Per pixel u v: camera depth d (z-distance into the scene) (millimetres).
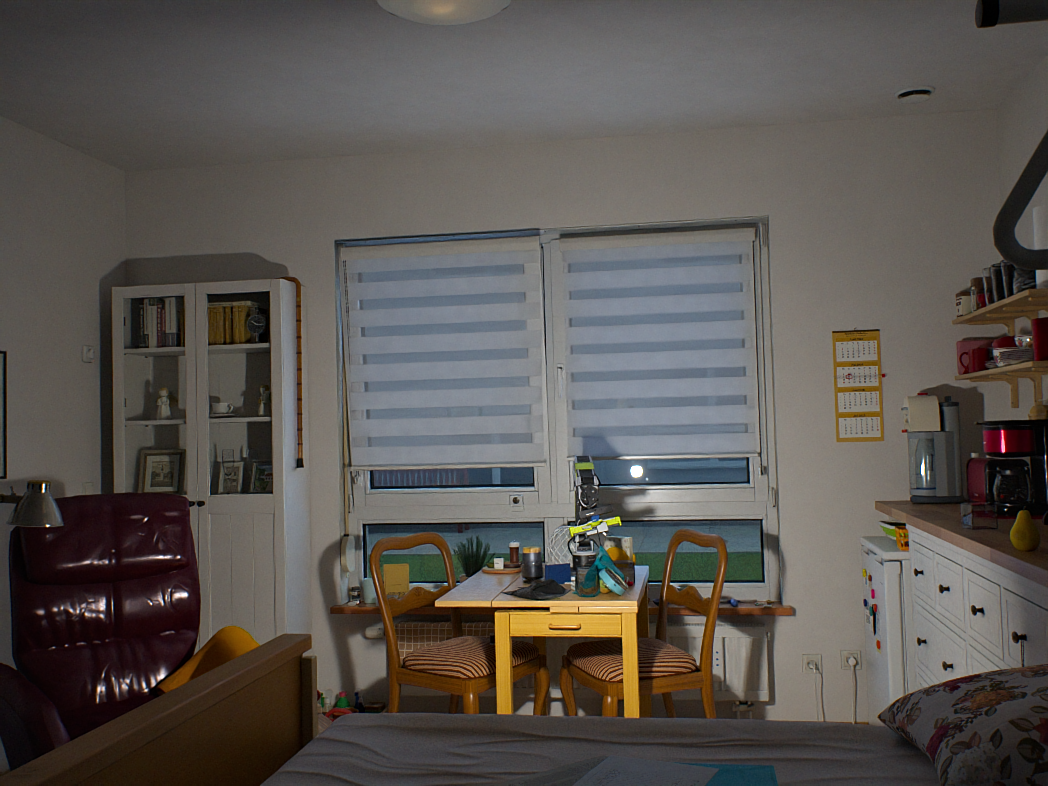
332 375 4810
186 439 4577
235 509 4524
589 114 4304
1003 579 2614
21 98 3925
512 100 4095
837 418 4431
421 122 4353
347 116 4245
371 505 4858
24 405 4208
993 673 1933
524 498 4739
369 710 4600
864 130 4463
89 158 4726
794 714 4417
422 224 4768
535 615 3568
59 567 3420
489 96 4039
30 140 4305
